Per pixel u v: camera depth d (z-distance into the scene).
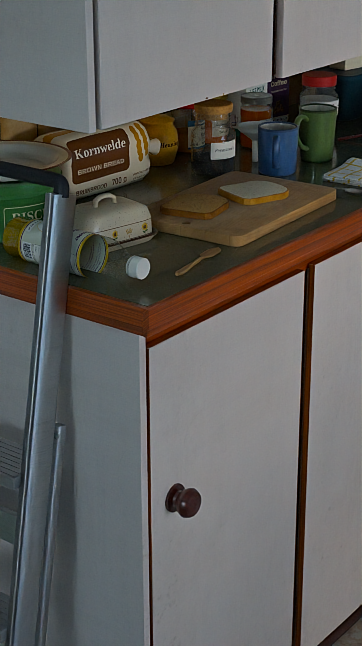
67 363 2.038
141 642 2.135
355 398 2.561
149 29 1.915
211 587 2.268
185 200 2.284
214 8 2.034
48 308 1.935
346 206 2.358
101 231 2.096
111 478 2.057
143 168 2.504
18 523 1.999
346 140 2.831
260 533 2.369
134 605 2.117
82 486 2.106
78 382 2.035
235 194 2.318
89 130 1.858
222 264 2.058
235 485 2.255
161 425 2.024
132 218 2.134
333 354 2.441
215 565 2.262
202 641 2.286
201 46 2.029
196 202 2.272
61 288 1.950
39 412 1.966
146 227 2.160
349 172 2.529
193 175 2.563
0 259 2.085
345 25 2.371
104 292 1.940
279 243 2.157
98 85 1.859
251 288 2.182
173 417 2.047
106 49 1.847
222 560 2.278
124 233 2.129
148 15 1.906
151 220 2.221
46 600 2.075
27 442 1.972
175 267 2.046
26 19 1.867
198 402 2.096
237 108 2.848
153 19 1.918
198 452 2.131
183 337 2.018
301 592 2.571
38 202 2.164
